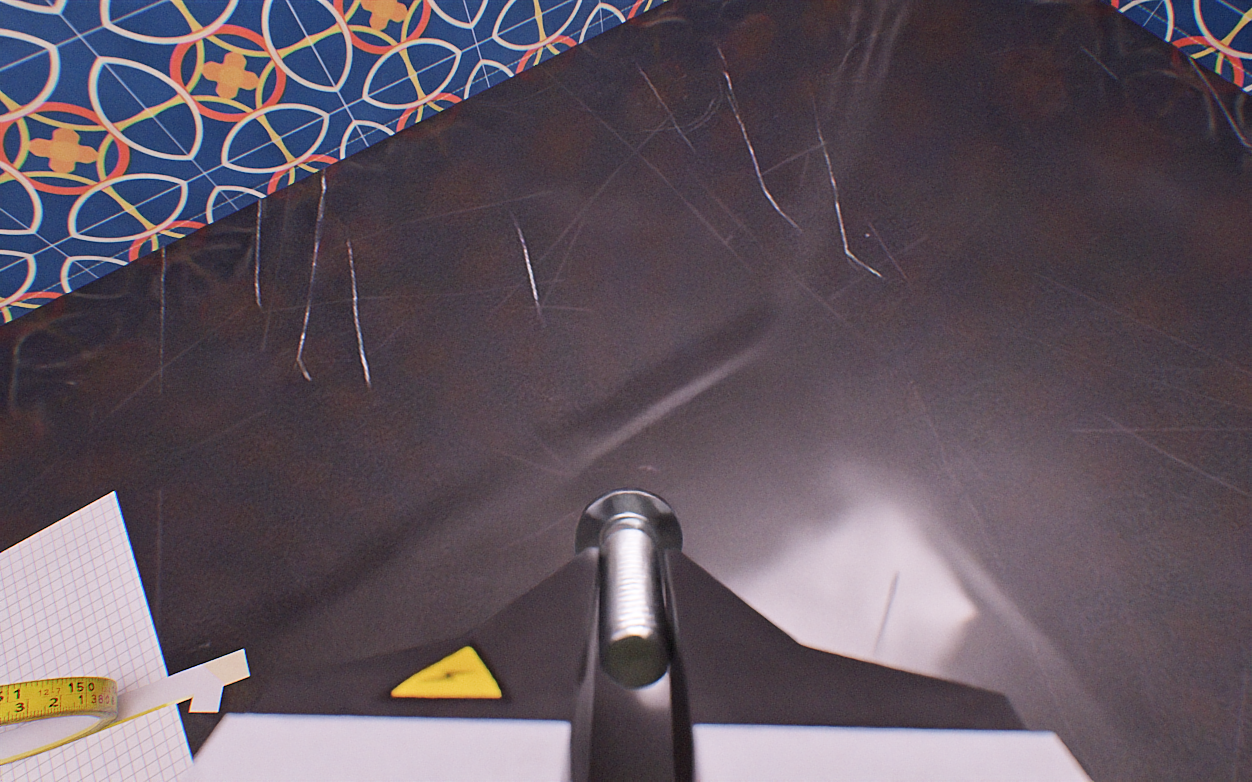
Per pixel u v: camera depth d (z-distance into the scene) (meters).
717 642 0.090
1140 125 0.373
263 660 0.285
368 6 0.344
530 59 0.424
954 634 0.270
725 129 0.394
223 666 0.284
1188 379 0.308
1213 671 0.258
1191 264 0.334
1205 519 0.282
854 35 0.420
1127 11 0.409
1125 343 0.318
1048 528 0.285
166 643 0.291
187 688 0.281
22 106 0.296
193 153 0.354
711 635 0.092
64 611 0.299
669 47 0.427
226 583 0.300
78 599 0.301
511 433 0.321
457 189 0.389
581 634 0.092
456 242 0.373
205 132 0.349
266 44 0.331
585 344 0.339
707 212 0.369
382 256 0.372
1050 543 0.282
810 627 0.275
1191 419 0.300
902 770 0.064
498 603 0.288
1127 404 0.305
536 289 0.355
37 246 0.348
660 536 0.141
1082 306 0.328
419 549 0.300
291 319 0.358
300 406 0.336
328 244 0.379
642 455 0.312
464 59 0.398
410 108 0.404
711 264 0.354
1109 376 0.312
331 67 0.358
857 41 0.418
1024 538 0.284
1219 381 0.307
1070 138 0.373
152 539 0.311
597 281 0.355
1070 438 0.301
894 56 0.410
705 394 0.323
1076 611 0.270
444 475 0.314
